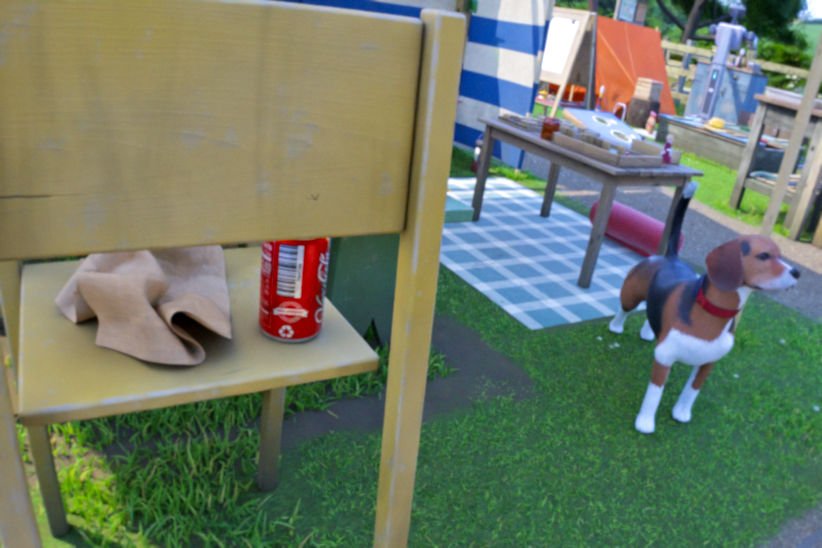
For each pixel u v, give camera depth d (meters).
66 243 0.420
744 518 1.202
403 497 0.658
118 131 0.415
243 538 0.946
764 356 1.926
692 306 1.329
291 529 1.042
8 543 0.446
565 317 1.988
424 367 0.611
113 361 0.552
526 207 3.107
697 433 1.478
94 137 0.408
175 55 0.418
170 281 0.697
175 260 0.696
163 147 0.435
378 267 1.515
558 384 1.608
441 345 1.719
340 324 0.683
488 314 1.938
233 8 0.427
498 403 1.496
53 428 1.162
